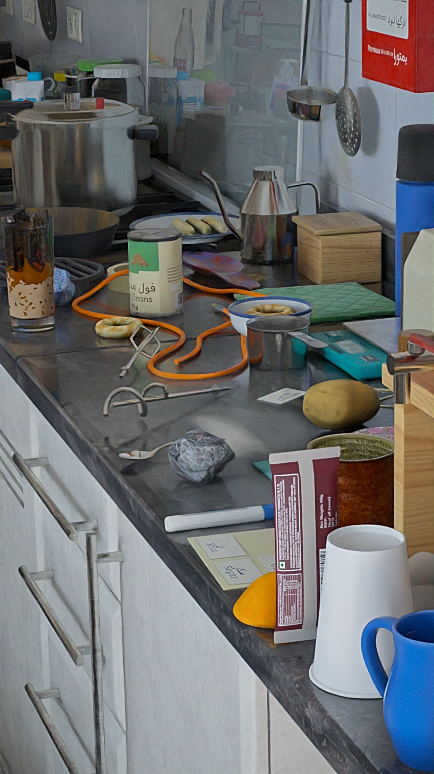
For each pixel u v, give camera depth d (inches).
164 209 138.89
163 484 79.17
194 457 77.99
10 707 115.51
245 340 99.91
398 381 61.07
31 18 198.63
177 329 102.43
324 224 112.43
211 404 89.90
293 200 118.86
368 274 112.50
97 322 105.18
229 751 71.52
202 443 78.20
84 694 94.96
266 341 94.74
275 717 69.14
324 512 62.44
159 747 81.62
